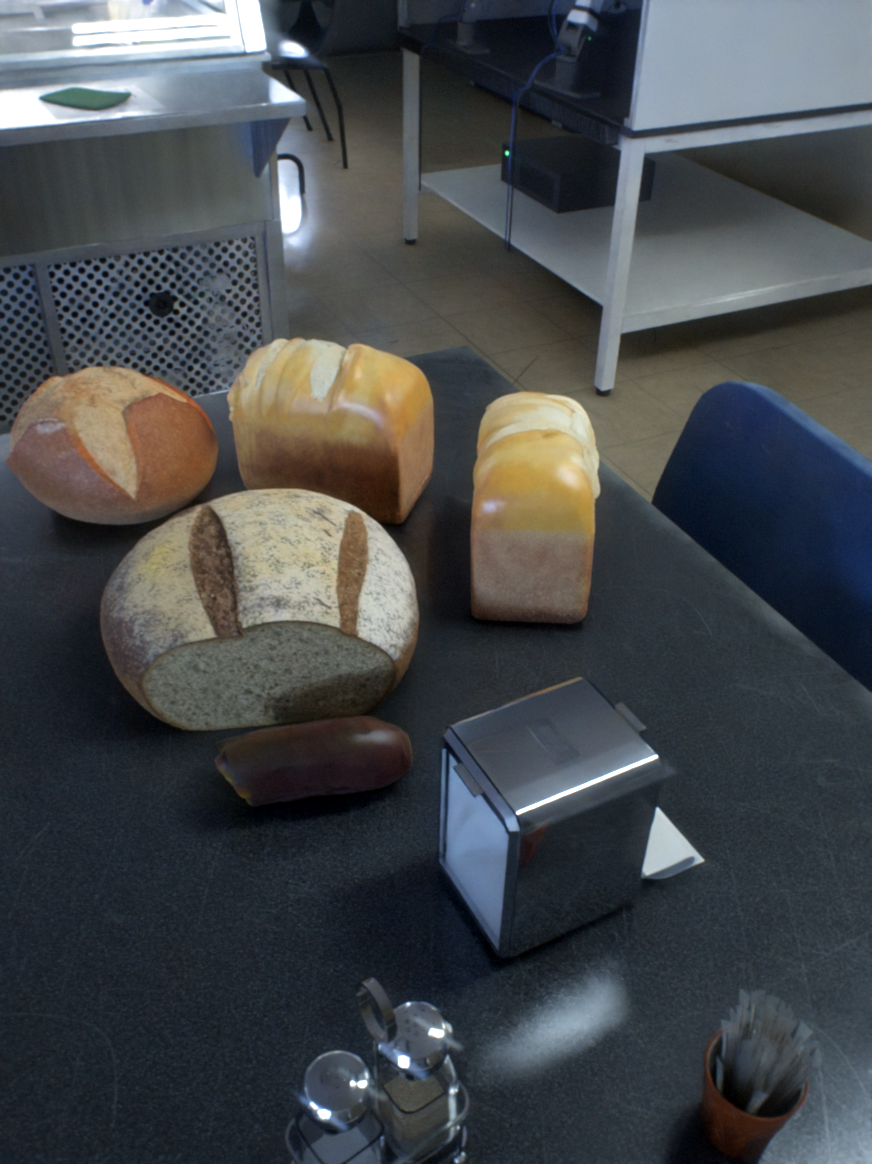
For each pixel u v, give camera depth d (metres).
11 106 1.936
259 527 0.906
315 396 1.085
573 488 0.939
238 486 1.202
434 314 3.411
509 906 0.692
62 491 1.070
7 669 0.956
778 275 3.104
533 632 1.010
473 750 0.688
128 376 1.129
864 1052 0.686
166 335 2.461
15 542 1.109
